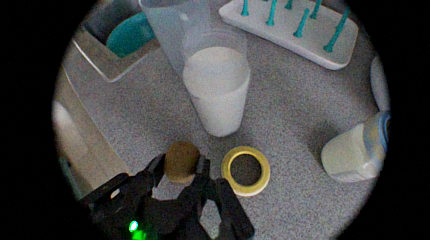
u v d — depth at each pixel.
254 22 0.328
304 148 0.197
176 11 0.506
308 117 0.217
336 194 0.167
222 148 0.203
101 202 0.101
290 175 0.182
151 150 0.206
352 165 0.134
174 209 0.093
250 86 0.248
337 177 0.164
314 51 0.277
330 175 0.172
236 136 0.210
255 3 0.371
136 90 0.257
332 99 0.229
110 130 0.224
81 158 1.093
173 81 0.262
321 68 0.260
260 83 0.250
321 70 0.258
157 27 0.576
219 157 0.197
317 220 0.156
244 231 0.082
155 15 0.543
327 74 0.253
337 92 0.235
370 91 0.233
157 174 0.150
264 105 0.230
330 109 0.221
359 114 0.214
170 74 0.270
